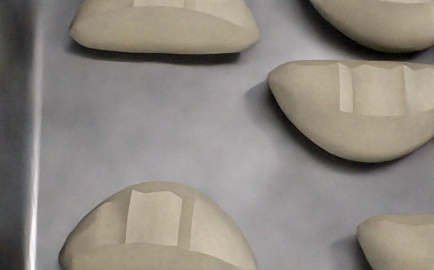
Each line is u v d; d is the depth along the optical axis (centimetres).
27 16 44.2
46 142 42.7
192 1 41.6
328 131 40.6
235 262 38.3
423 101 40.2
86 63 43.9
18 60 42.9
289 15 44.6
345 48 44.0
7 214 40.2
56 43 44.3
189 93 43.4
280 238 41.1
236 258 38.4
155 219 38.3
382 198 41.6
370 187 41.8
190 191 39.8
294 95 40.7
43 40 44.3
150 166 42.2
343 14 42.5
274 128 42.7
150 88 43.5
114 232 38.6
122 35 42.6
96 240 38.6
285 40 44.2
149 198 38.8
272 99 43.2
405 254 38.1
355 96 40.0
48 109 43.2
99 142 42.6
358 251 40.8
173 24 42.2
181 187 40.0
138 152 42.5
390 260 38.4
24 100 42.8
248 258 38.8
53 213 41.6
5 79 41.4
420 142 41.1
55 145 42.6
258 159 42.3
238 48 42.6
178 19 42.0
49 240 41.2
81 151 42.5
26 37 43.8
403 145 40.7
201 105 43.2
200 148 42.5
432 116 40.7
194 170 42.1
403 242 38.2
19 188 41.4
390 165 42.1
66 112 43.1
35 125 42.8
